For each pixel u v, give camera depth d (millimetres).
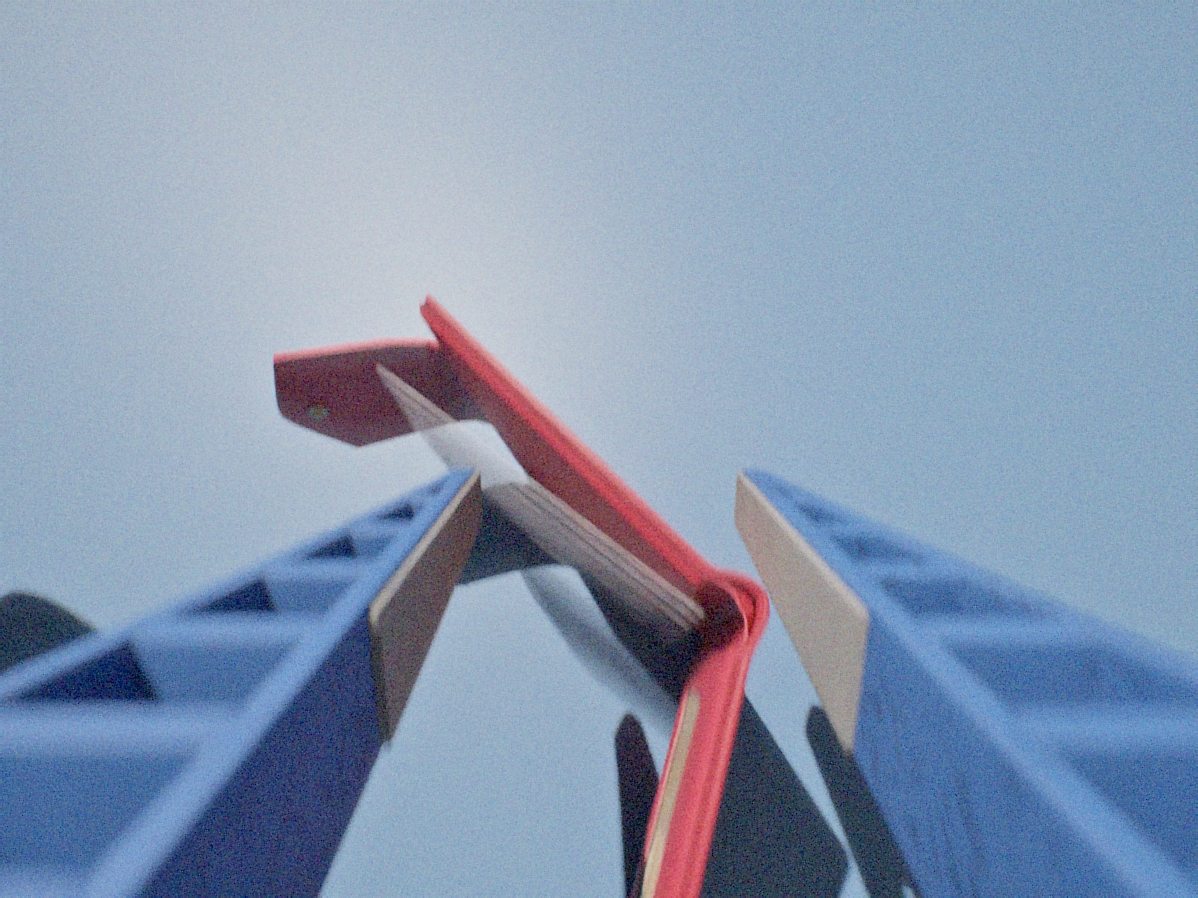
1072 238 211
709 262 217
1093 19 247
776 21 258
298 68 266
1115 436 185
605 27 263
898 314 205
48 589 190
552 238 225
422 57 264
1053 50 242
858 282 210
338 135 251
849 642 61
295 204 239
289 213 237
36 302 230
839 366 200
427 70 261
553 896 153
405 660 67
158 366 216
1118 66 237
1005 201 218
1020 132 229
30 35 286
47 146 259
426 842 159
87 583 189
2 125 265
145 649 53
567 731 166
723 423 195
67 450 207
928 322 203
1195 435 184
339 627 54
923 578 66
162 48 277
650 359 205
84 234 240
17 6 294
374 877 157
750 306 210
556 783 162
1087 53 241
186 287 228
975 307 204
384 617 61
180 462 202
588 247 223
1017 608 61
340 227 233
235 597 63
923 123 233
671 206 227
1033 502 180
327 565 68
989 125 231
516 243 225
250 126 256
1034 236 212
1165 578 170
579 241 224
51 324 226
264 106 259
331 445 201
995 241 213
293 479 198
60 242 240
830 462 188
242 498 196
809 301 209
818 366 200
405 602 67
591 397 201
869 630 59
